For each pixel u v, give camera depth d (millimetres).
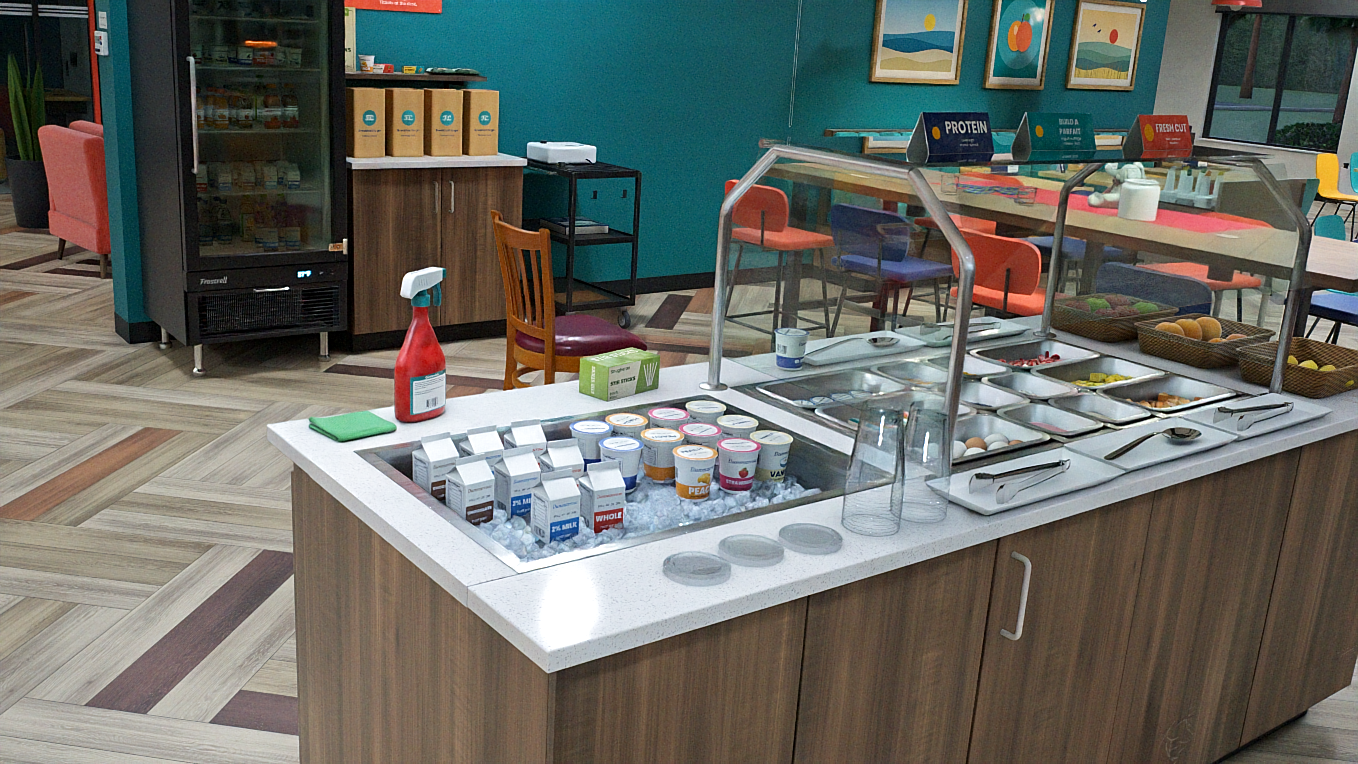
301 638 2262
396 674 1921
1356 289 4052
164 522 3866
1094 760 2385
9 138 10519
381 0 6091
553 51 6740
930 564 1913
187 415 4860
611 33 6929
